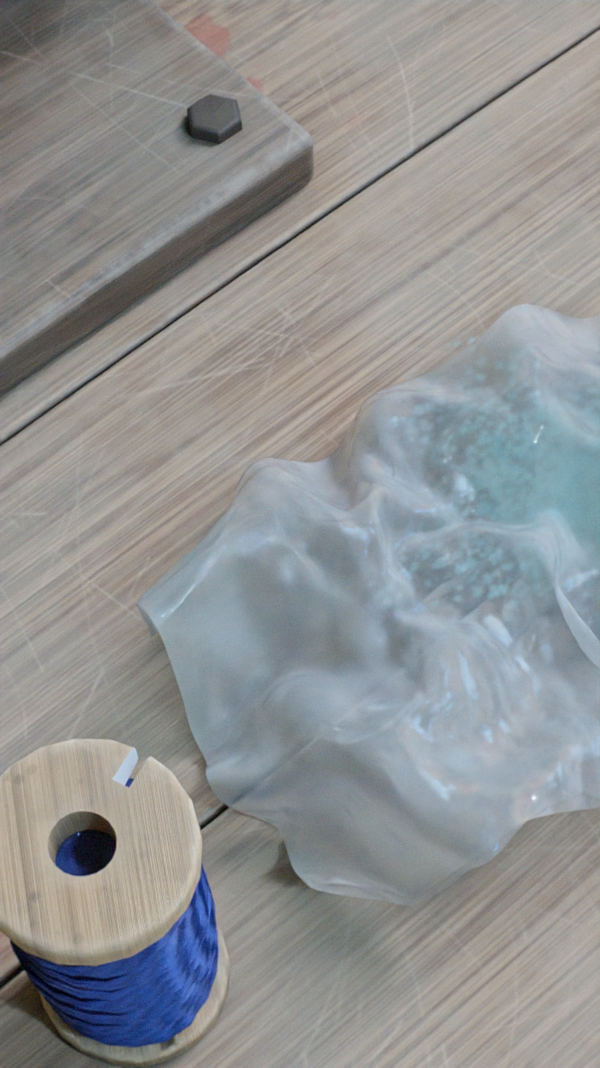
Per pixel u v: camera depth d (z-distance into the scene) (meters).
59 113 0.579
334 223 0.582
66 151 0.571
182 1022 0.440
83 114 0.578
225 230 0.573
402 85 0.609
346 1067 0.457
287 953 0.472
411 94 0.607
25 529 0.533
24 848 0.383
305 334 0.562
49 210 0.560
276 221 0.583
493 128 0.599
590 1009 0.462
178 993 0.418
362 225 0.581
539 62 0.613
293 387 0.553
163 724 0.503
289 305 0.567
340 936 0.474
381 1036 0.461
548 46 0.615
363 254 0.576
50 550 0.530
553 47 0.615
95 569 0.526
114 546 0.530
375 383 0.553
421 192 0.587
